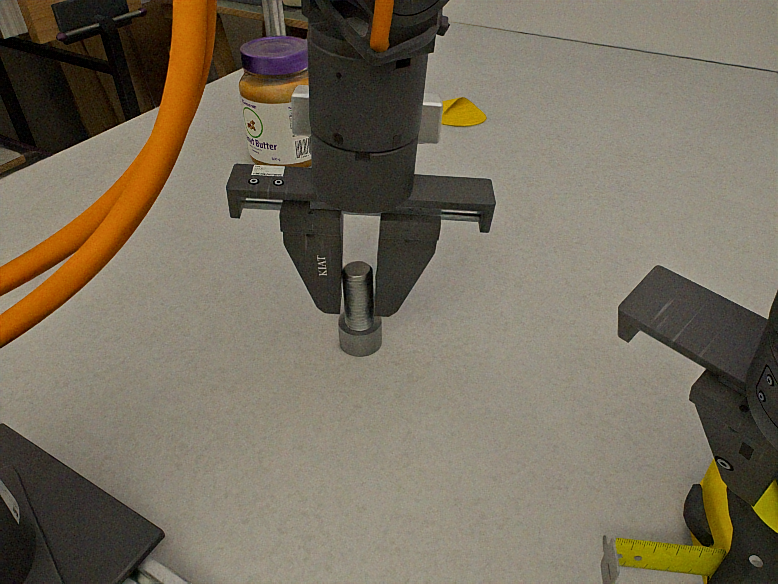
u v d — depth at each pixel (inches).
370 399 15.29
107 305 18.22
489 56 35.01
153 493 13.29
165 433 14.54
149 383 15.78
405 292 15.21
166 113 5.29
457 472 13.62
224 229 21.35
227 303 18.23
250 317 17.73
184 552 12.25
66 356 16.58
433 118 14.29
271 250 20.33
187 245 20.61
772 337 6.55
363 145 11.63
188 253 20.25
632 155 25.34
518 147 26.02
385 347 16.72
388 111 11.24
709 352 8.30
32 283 19.09
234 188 13.14
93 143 26.76
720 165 24.59
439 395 15.36
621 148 25.85
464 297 18.33
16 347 16.87
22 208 22.58
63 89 80.94
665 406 15.01
